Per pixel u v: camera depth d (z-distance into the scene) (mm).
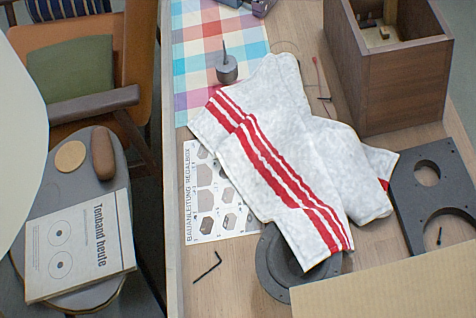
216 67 1176
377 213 935
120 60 1956
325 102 1138
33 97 624
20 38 2055
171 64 1233
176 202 995
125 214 1383
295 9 1342
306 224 885
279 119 1078
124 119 1659
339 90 1155
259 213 980
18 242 1382
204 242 969
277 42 1273
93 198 1443
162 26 1261
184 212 1013
